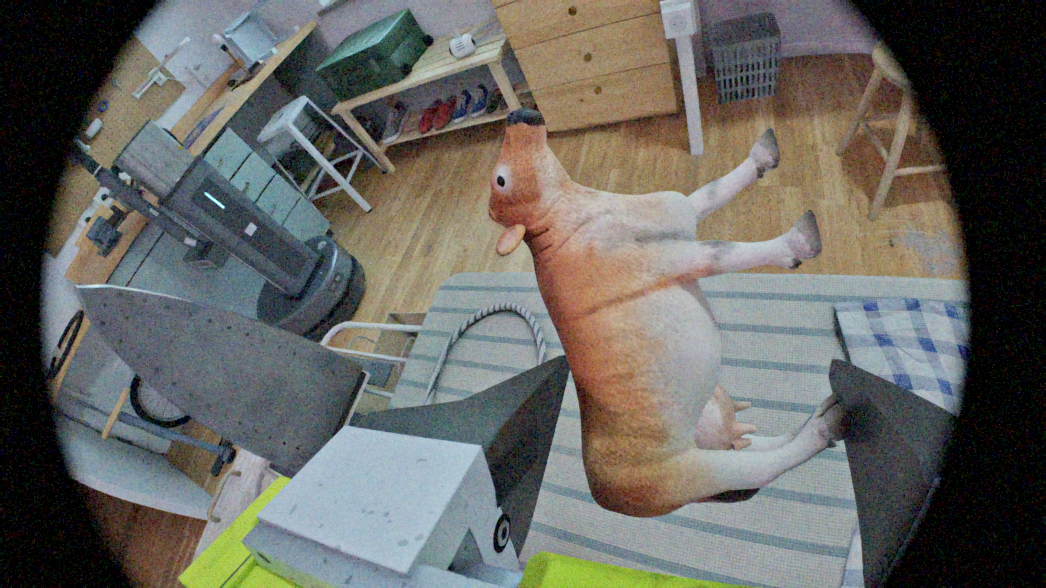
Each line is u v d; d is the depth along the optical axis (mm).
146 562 1712
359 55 1842
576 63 1573
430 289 1796
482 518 79
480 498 78
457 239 1895
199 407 278
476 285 425
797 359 259
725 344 286
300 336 352
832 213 1176
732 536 225
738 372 272
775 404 251
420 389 385
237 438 304
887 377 223
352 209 2499
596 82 1621
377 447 85
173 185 1297
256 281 1982
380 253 2111
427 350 407
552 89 1712
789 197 1271
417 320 1203
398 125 2370
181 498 1460
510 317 383
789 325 272
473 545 76
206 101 2152
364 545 63
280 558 64
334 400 385
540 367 125
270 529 71
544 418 113
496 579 69
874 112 1275
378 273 2026
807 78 1492
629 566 241
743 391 264
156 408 2012
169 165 1279
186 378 270
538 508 284
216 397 289
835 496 211
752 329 282
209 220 1406
